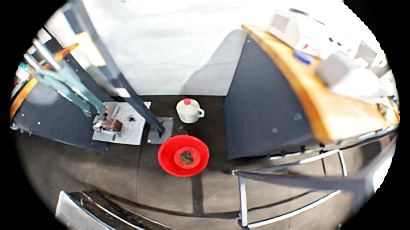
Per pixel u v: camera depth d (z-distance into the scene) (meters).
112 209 0.477
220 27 0.532
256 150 0.415
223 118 1.070
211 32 0.571
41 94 0.275
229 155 0.815
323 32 0.207
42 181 0.469
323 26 0.198
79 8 0.094
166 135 0.945
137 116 0.715
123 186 0.684
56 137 0.373
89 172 0.695
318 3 0.223
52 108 0.354
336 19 0.262
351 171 0.701
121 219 0.411
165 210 0.615
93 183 0.646
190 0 0.358
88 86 0.623
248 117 0.518
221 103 1.163
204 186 0.744
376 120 0.141
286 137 0.256
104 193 0.618
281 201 0.649
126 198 0.630
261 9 0.381
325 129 0.132
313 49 0.249
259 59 0.383
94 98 0.387
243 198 0.540
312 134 0.180
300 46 0.251
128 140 0.622
